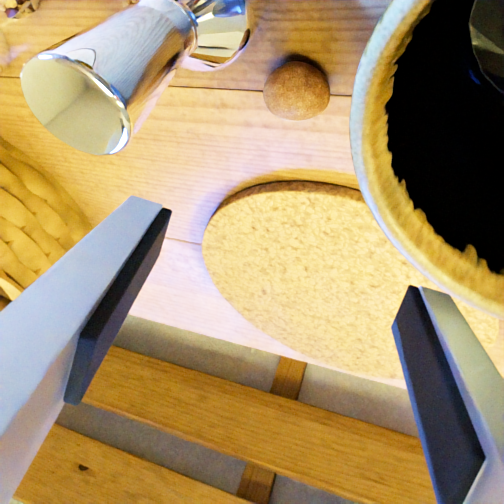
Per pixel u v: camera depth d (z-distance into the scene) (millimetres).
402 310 83
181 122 252
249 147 246
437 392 64
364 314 284
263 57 209
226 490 732
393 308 271
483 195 136
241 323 364
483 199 135
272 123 230
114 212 76
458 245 121
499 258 124
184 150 265
